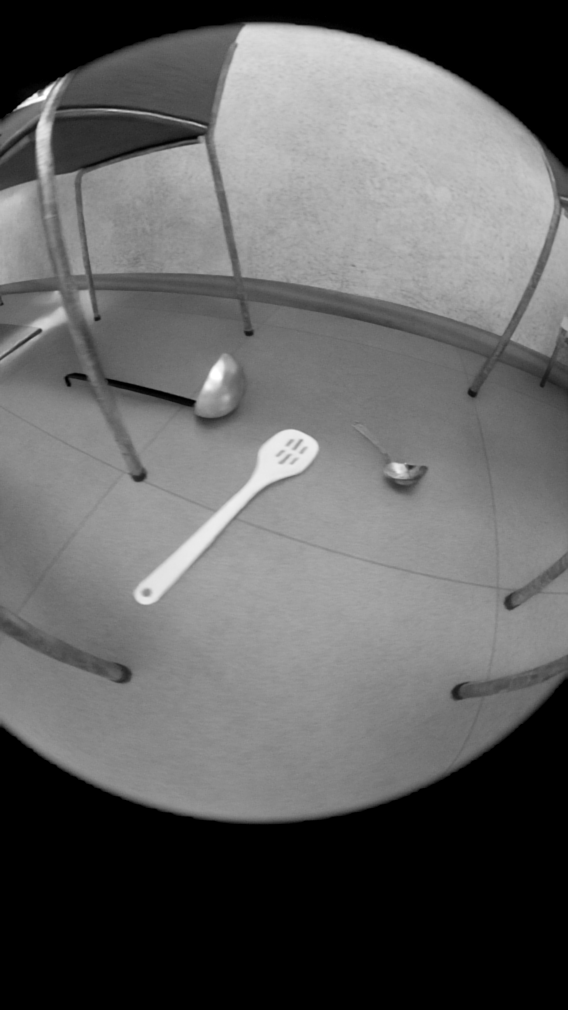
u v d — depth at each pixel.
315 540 0.327
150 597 0.266
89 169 0.477
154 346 0.660
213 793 0.111
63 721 0.144
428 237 0.579
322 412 0.492
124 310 0.848
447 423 0.476
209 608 0.268
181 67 0.212
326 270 0.739
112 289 1.024
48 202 0.188
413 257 0.627
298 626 0.255
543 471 0.383
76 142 0.259
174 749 0.152
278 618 0.262
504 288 0.558
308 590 0.283
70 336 0.731
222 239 0.782
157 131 0.328
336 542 0.324
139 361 0.612
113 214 0.826
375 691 0.197
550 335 0.551
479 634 0.220
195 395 0.522
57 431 0.451
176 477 0.391
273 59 0.361
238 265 0.587
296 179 0.608
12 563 0.272
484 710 0.143
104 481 0.381
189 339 0.681
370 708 0.184
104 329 0.748
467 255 0.560
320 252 0.714
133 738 0.153
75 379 0.567
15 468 0.385
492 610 0.237
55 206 0.197
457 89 0.236
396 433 0.457
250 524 0.343
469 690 0.157
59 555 0.293
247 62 0.381
